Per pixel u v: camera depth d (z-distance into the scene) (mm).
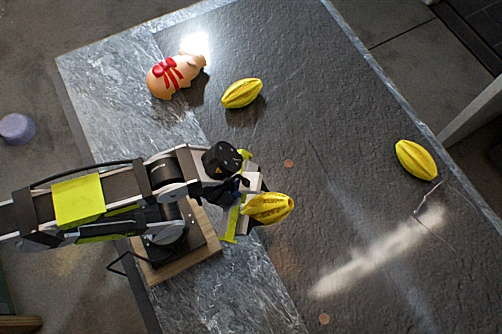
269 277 915
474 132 2098
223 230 709
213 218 968
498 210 1931
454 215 976
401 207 983
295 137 1057
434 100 2174
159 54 1161
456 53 2301
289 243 945
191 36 1187
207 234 935
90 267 1807
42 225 569
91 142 1046
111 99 1099
